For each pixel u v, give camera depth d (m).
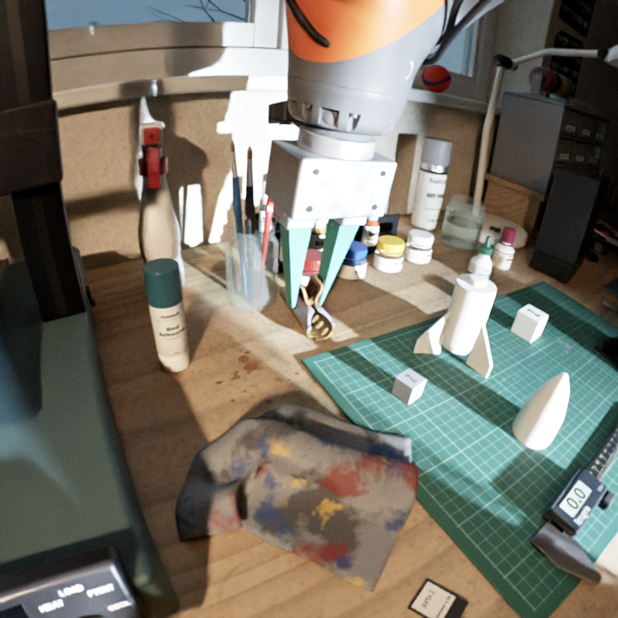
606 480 0.260
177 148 0.516
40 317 0.295
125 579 0.132
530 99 0.655
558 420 0.279
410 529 0.241
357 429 0.305
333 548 0.226
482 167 0.710
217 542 0.227
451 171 0.822
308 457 0.251
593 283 0.596
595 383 0.366
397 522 0.241
